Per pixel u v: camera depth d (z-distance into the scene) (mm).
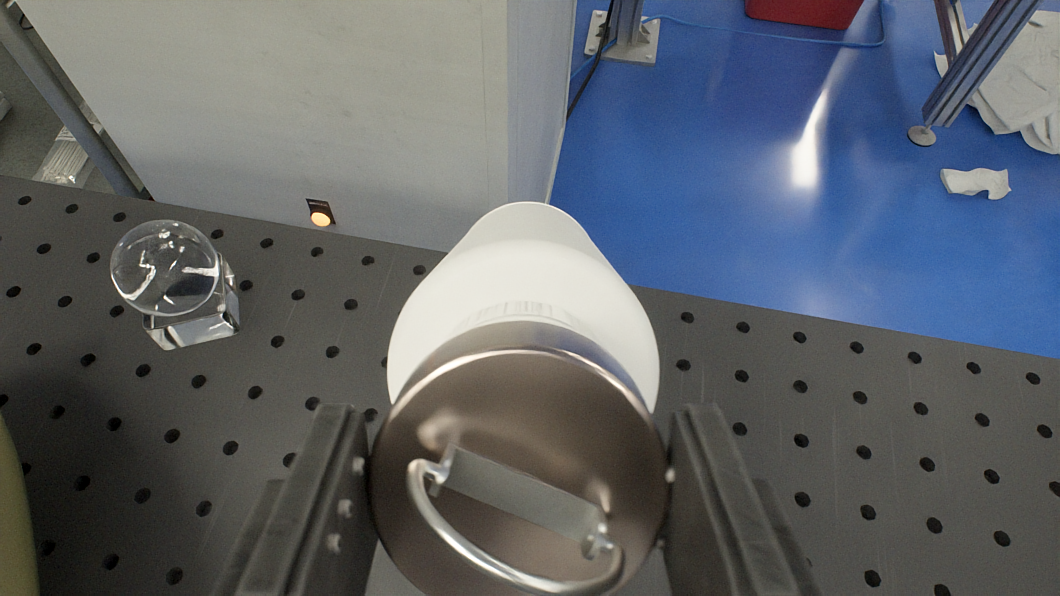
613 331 165
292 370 590
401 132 730
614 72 1875
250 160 819
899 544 525
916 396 591
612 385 111
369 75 670
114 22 671
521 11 688
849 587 508
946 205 1651
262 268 645
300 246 659
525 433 112
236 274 641
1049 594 508
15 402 569
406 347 169
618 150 1722
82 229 664
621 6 1831
